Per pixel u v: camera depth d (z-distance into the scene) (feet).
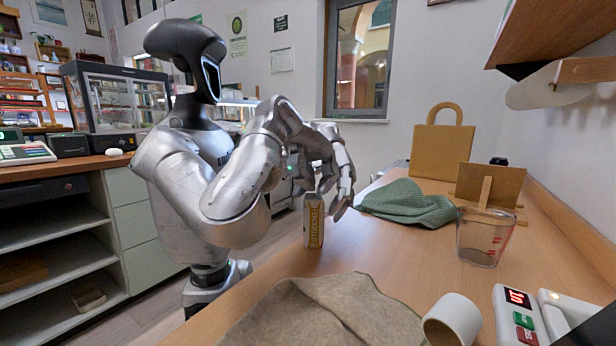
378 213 1.945
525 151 3.087
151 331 3.997
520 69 2.493
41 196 3.198
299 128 1.205
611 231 1.276
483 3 4.899
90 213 4.154
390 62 6.749
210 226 0.693
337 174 1.377
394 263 1.296
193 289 1.668
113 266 4.542
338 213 1.523
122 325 4.103
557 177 2.033
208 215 0.698
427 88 5.794
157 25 1.262
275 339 0.830
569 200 1.768
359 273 1.165
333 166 1.352
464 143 2.766
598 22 1.435
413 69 5.881
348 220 1.825
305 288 0.981
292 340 0.810
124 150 4.747
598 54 1.723
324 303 0.918
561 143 2.072
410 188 2.080
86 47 14.969
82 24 14.663
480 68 5.143
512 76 2.539
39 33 13.271
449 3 5.214
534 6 1.240
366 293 1.027
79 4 14.424
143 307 4.490
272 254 6.254
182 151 0.958
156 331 3.998
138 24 13.111
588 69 1.241
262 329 0.867
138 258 4.341
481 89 5.207
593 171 1.533
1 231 3.489
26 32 12.882
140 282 4.433
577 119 1.863
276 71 8.235
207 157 1.311
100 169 3.724
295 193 1.376
